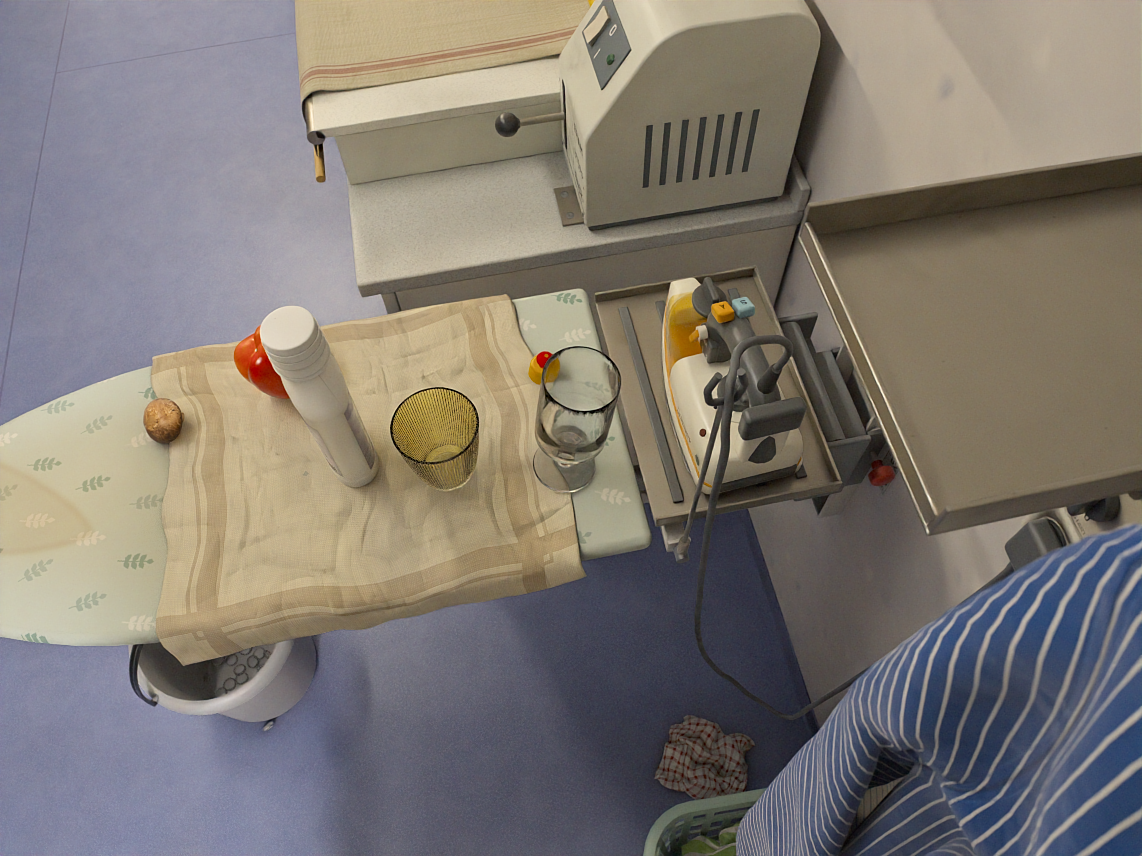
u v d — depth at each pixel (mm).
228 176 2344
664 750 1556
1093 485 339
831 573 1343
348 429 813
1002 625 246
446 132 1165
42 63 2613
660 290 1041
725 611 1718
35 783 1572
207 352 993
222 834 1527
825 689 1475
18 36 2686
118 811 1547
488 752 1592
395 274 1129
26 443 943
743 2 928
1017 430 371
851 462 1002
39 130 2459
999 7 690
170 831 1530
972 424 373
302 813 1543
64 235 2250
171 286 2155
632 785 1560
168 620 837
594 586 1749
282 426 946
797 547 1489
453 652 1687
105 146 2417
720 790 1535
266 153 2385
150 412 919
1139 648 190
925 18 800
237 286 2151
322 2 1247
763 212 1172
